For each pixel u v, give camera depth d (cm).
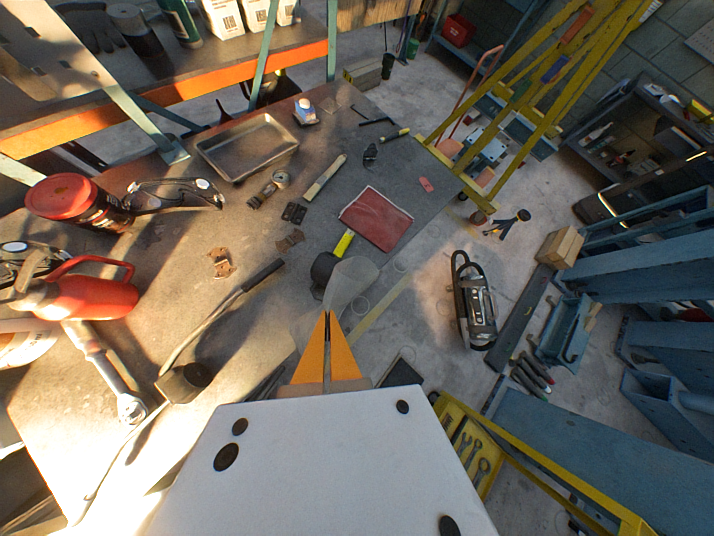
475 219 161.4
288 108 59.0
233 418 7.7
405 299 134.7
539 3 183.7
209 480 5.8
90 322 33.5
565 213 195.9
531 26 204.3
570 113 228.0
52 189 31.0
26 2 22.2
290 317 39.6
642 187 204.8
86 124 38.6
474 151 127.5
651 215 154.7
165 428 30.7
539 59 177.0
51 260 30.8
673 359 143.3
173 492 5.5
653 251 117.8
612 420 131.8
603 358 147.1
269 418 7.8
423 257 148.4
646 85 160.4
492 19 224.5
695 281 109.9
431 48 261.5
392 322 127.9
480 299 116.6
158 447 29.8
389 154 60.0
